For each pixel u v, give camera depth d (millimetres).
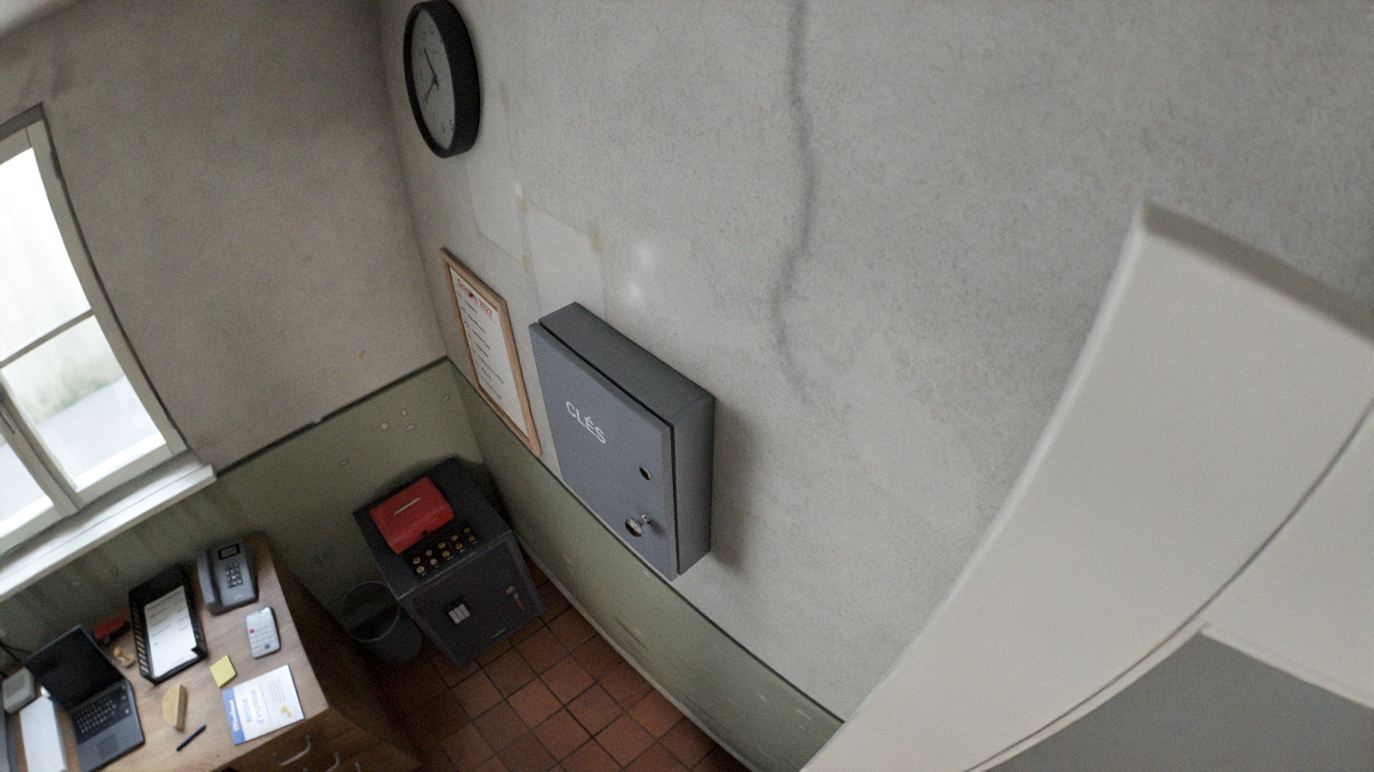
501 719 1514
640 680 1712
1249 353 118
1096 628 188
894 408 494
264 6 909
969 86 339
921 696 298
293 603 1208
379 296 1456
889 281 449
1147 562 163
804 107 442
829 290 499
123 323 856
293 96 1061
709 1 463
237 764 710
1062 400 190
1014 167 338
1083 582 188
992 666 243
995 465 433
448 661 1677
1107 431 164
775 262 533
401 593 1356
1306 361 103
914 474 504
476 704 1547
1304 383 105
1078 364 185
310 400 1370
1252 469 124
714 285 609
